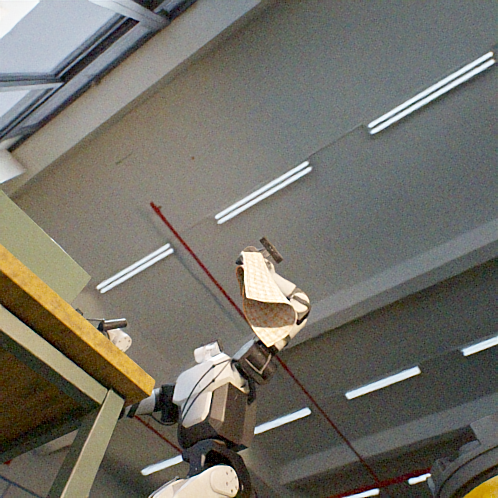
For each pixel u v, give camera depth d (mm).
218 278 4087
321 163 3390
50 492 577
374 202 3603
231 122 3190
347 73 2989
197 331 4518
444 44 2884
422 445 5344
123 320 1225
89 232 3766
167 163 3382
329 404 5304
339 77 3005
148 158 3356
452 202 3608
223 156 3350
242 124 3199
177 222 3709
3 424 821
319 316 4061
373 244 3860
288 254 3921
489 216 3692
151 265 3935
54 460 5589
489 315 4401
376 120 3123
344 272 4051
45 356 648
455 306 4323
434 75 3002
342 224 3731
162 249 3788
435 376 4987
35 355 633
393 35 2849
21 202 3583
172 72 2562
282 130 3229
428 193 3555
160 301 4260
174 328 4490
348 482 6497
